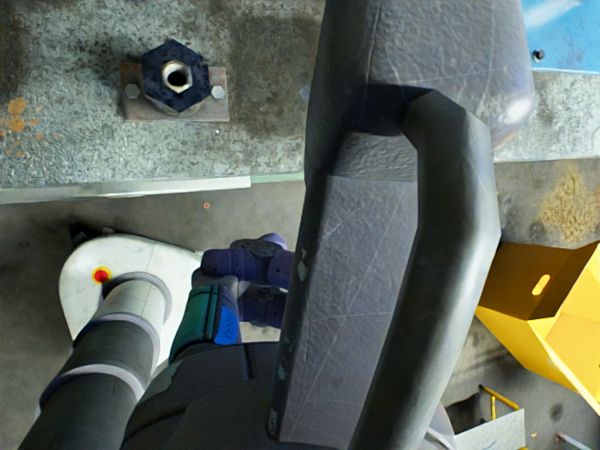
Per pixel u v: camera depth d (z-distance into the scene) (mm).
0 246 1077
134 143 380
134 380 481
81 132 363
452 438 57
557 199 1893
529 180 1816
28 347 1114
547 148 591
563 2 572
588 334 1751
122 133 376
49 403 414
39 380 1128
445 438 55
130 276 960
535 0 551
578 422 2044
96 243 938
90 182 368
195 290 96
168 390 57
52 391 449
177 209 1246
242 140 419
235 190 1311
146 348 606
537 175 1834
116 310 675
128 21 373
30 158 349
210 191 1281
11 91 341
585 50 595
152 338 670
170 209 1238
